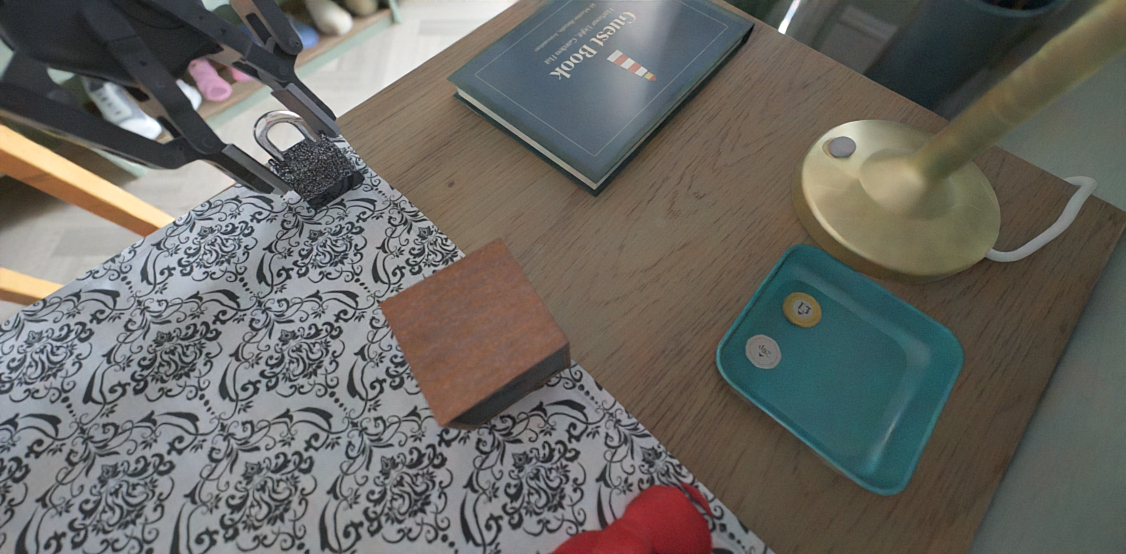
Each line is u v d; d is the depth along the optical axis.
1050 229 0.280
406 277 0.271
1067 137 0.476
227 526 0.215
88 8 0.180
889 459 0.220
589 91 0.314
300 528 0.215
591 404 0.240
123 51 0.191
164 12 0.203
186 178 1.261
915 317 0.243
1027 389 0.246
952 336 0.234
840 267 0.253
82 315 0.260
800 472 0.227
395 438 0.232
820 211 0.275
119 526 0.215
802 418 0.235
